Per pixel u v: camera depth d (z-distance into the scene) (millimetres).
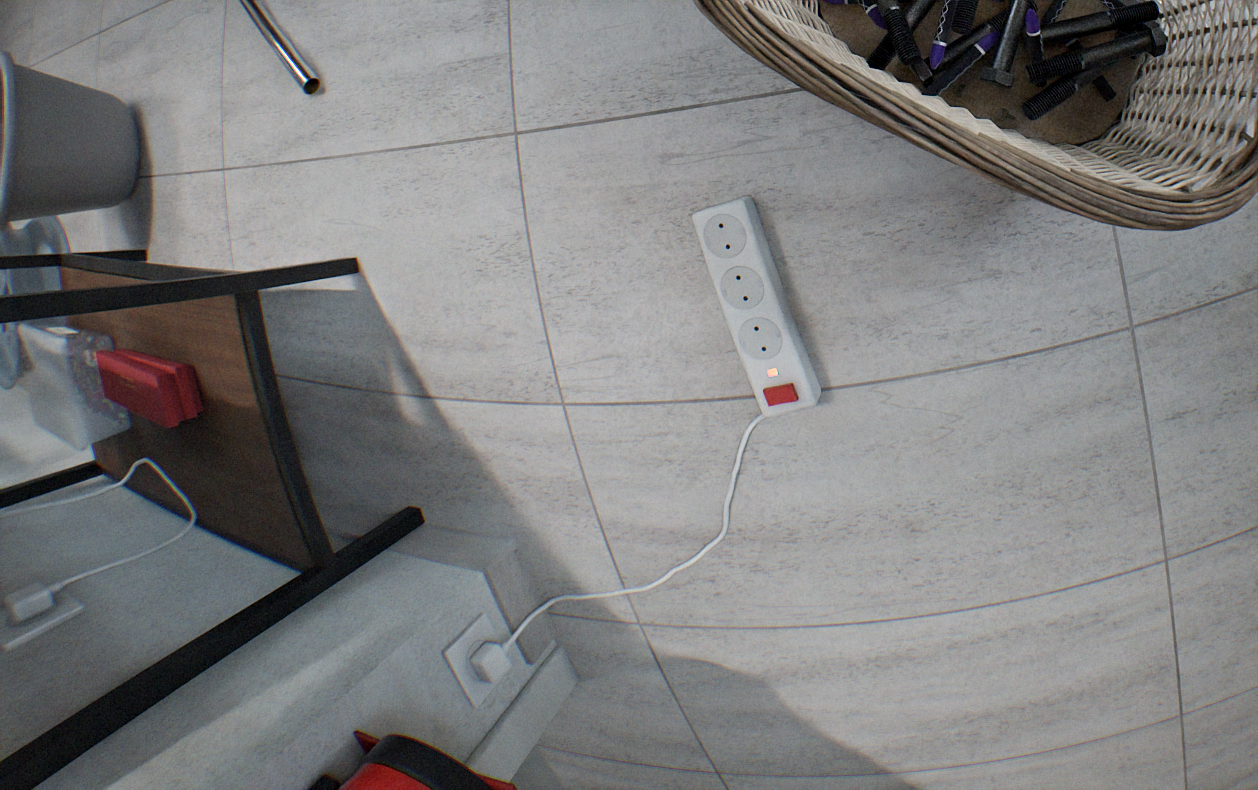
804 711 436
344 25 596
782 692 443
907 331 557
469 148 575
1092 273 575
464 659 298
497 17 609
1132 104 578
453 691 263
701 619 465
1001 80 546
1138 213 369
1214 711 437
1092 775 410
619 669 433
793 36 412
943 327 559
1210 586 490
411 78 588
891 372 547
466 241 552
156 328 321
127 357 277
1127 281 574
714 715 425
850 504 512
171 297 264
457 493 477
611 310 547
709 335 547
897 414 537
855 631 472
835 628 472
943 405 541
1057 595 490
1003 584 493
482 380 517
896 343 554
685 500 503
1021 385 548
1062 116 583
